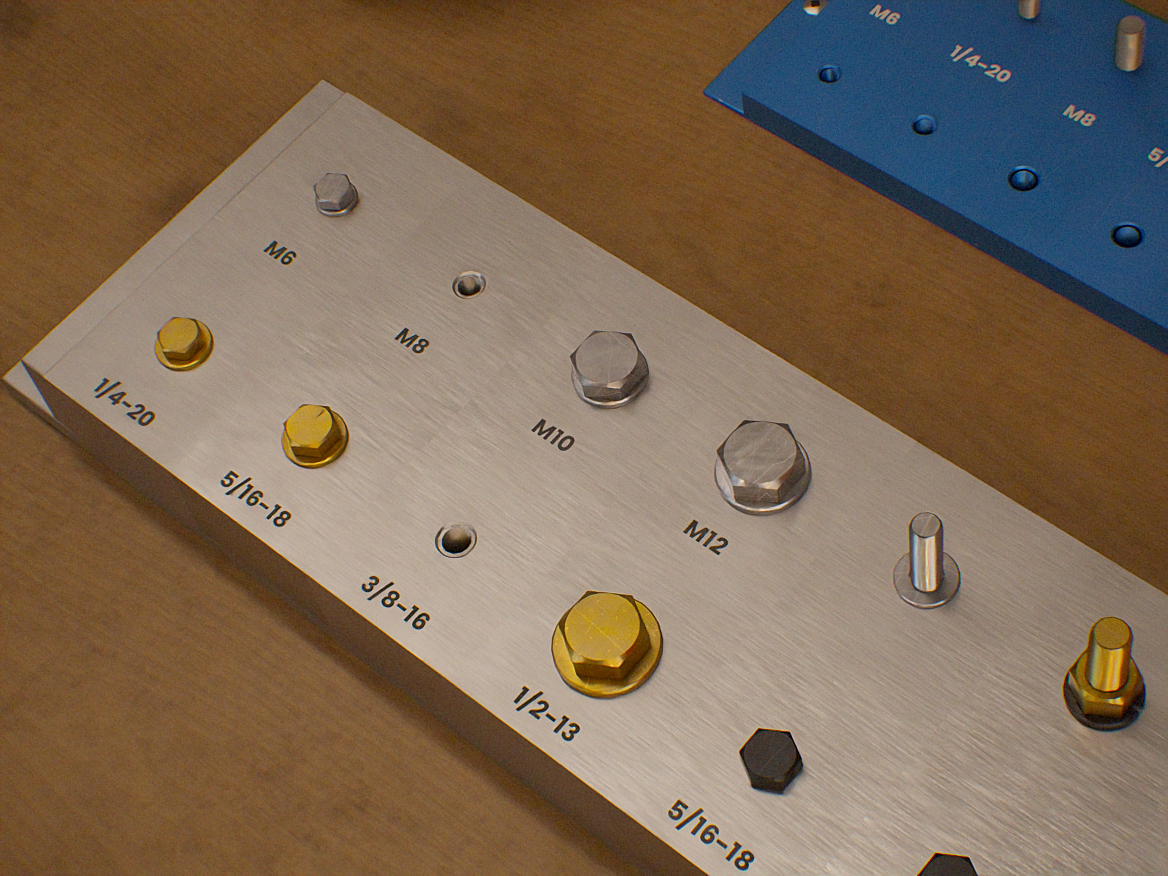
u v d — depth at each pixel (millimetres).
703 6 715
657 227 672
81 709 612
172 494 620
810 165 677
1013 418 622
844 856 522
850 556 563
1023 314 640
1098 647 510
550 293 617
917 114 666
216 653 616
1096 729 531
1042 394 625
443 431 598
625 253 669
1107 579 551
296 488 594
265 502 593
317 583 580
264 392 612
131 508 644
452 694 567
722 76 697
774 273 658
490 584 572
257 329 623
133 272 639
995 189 649
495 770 587
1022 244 637
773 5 712
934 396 629
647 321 608
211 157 709
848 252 659
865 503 570
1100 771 525
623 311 611
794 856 524
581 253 623
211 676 612
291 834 585
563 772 547
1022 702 537
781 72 681
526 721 551
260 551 597
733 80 695
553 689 554
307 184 648
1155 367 625
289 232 640
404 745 594
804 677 547
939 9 687
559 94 704
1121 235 640
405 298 622
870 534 566
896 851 521
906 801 528
